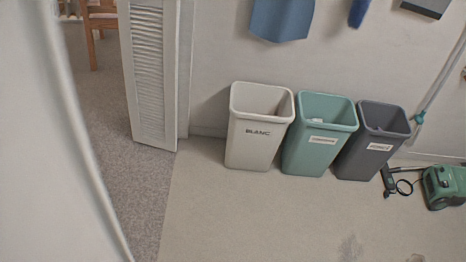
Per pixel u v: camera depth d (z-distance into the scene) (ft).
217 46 5.179
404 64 5.075
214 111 6.297
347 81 5.496
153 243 5.173
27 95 0.714
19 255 0.694
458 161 6.966
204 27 4.926
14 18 0.594
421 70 5.117
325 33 4.825
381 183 6.458
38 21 0.999
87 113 6.848
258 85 5.551
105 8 6.562
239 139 5.604
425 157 6.906
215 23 4.860
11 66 0.621
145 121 5.971
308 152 5.760
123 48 4.776
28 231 0.752
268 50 5.166
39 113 0.790
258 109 5.953
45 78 1.196
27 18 0.979
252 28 4.717
